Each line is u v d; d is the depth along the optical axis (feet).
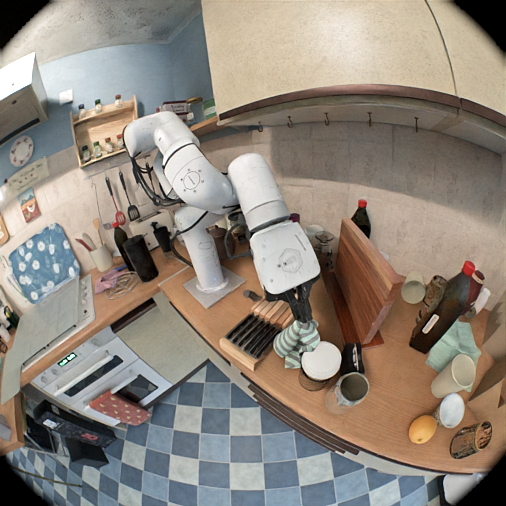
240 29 0.761
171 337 2.889
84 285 2.432
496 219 0.676
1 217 1.092
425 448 0.346
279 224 0.916
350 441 0.698
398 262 1.851
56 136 1.625
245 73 1.049
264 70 0.948
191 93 2.754
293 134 2.041
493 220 0.714
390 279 0.902
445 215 1.195
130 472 1.376
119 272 2.722
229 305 1.952
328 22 0.439
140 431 2.416
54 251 2.237
